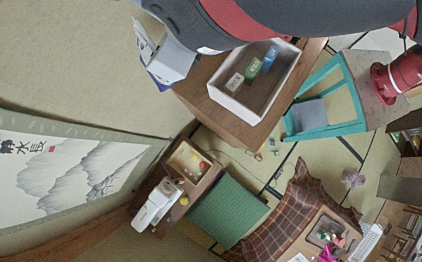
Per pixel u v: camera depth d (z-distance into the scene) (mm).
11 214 139
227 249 1252
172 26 110
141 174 989
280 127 1478
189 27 103
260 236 1304
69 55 206
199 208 1300
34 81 160
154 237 1074
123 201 1010
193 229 1395
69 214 453
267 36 90
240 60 516
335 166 1397
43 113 212
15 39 80
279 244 1057
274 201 1394
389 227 1181
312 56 514
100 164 512
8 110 116
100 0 185
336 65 548
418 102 830
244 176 1439
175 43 144
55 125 249
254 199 1291
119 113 464
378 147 1380
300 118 1161
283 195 1387
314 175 1402
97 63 282
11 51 83
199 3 80
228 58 408
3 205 111
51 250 345
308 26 59
